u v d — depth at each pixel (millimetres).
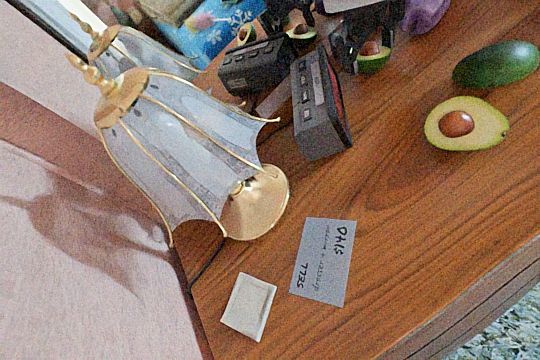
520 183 341
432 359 728
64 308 343
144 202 666
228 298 482
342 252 413
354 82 568
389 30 501
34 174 481
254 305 446
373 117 502
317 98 467
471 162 380
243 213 495
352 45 484
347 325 365
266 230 476
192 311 538
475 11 496
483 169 368
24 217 400
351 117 529
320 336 376
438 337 513
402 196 407
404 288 351
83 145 535
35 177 478
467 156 386
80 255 425
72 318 342
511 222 328
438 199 380
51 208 451
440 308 324
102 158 565
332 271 408
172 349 427
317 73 498
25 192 436
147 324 426
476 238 337
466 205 359
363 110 521
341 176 478
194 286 535
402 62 527
